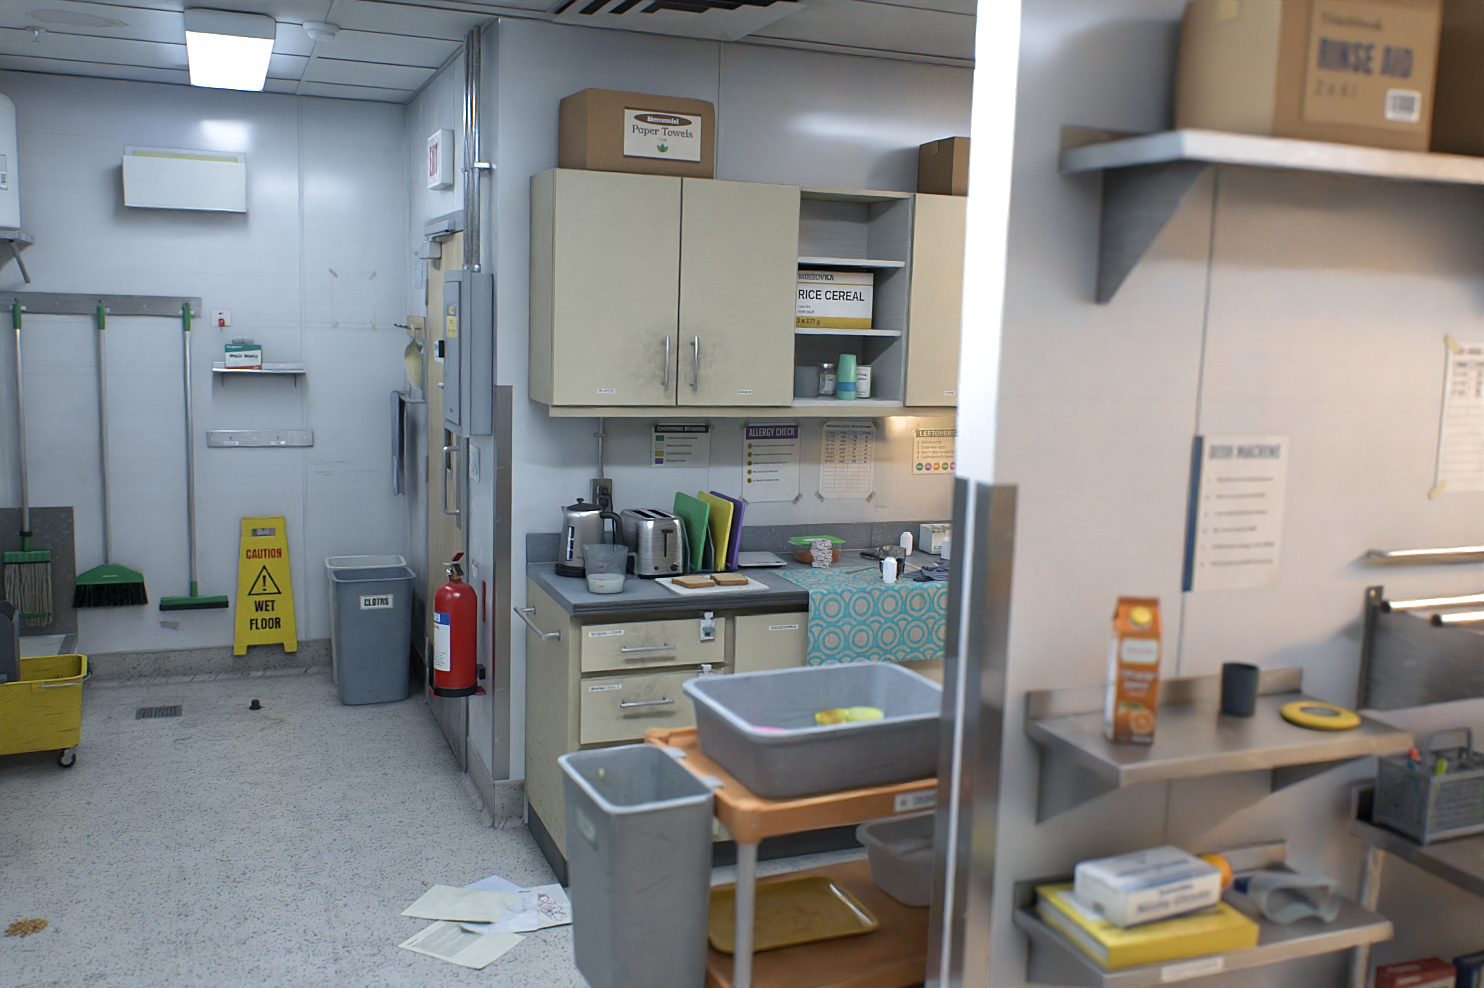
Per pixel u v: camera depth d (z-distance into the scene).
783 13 3.876
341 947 3.633
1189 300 2.263
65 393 5.728
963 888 2.276
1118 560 2.283
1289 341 2.356
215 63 4.709
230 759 5.066
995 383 2.151
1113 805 2.354
